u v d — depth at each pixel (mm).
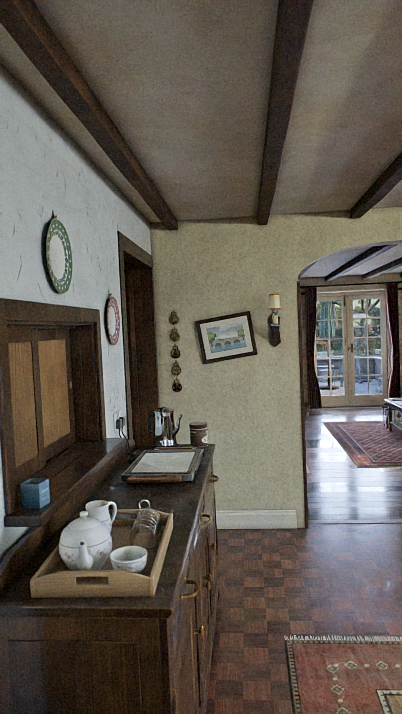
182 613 1466
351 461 5624
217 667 2305
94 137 1946
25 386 1800
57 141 1951
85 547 1283
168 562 1428
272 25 1378
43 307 1714
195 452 2508
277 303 3634
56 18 1305
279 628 2582
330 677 2198
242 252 3784
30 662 1244
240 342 3809
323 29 1407
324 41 1468
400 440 6477
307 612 2714
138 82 1662
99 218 2486
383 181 2794
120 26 1352
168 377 3888
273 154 2217
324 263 6924
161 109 1873
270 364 3810
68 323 2009
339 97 1838
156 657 1217
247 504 3884
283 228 3746
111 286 2661
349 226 3701
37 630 1242
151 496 2005
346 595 2865
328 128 2127
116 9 1280
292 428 3820
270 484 3859
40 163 1773
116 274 2776
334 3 1294
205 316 3836
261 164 2564
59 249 1898
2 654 1255
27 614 1227
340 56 1554
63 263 1937
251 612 2738
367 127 2135
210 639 2267
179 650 1383
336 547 3485
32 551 1492
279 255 3760
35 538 1517
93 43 1426
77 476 1778
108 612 1207
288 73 1515
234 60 1551
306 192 3148
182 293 3843
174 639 1313
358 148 2389
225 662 2337
